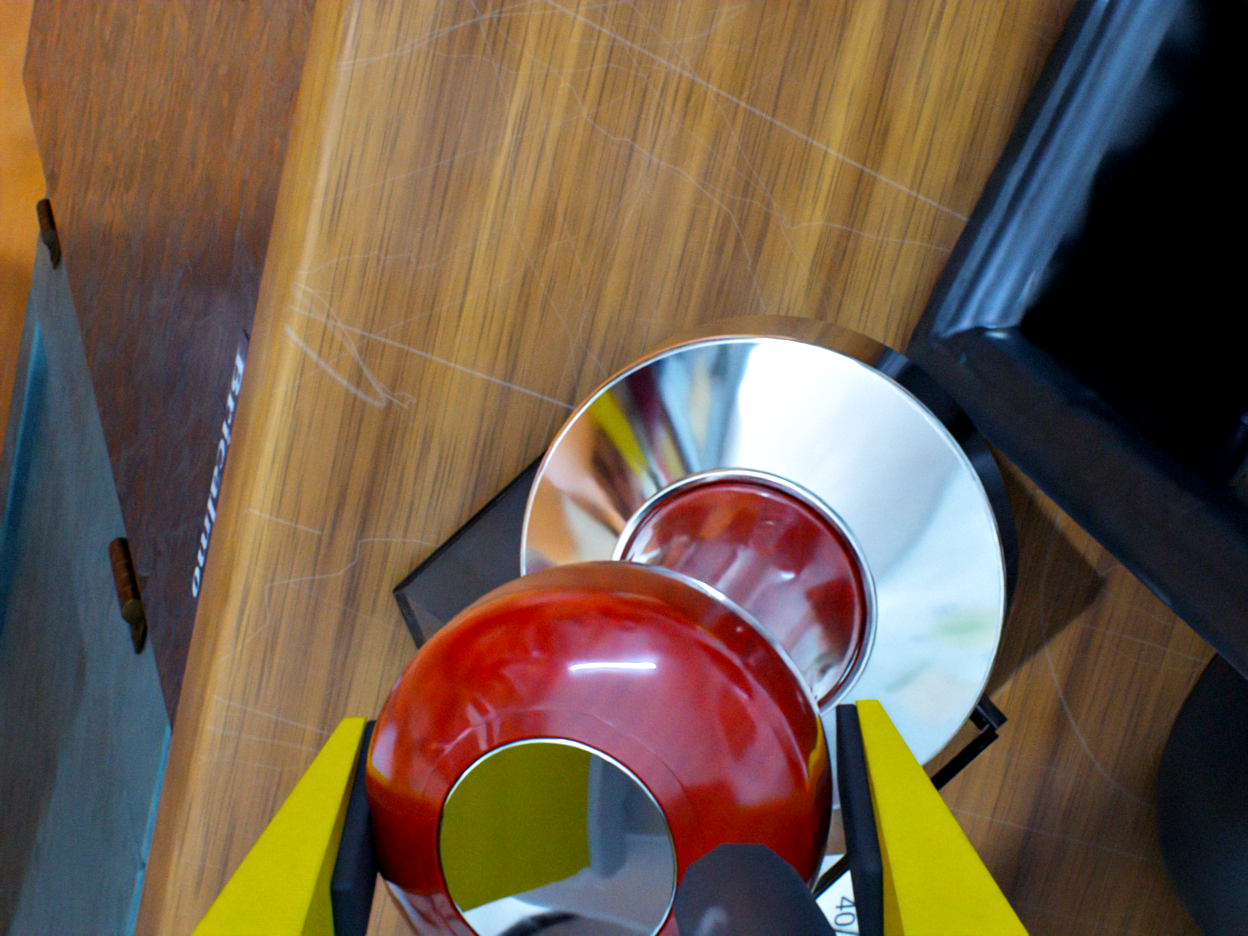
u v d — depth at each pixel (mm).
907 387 295
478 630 231
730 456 292
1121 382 542
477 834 228
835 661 287
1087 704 610
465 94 517
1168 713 618
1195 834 586
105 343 877
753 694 227
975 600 295
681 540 279
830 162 543
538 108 522
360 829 234
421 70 513
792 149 540
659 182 535
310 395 532
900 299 559
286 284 525
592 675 225
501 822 227
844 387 293
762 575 273
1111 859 629
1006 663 600
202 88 747
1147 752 620
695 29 525
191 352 708
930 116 545
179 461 705
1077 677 607
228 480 557
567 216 532
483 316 535
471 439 545
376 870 242
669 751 224
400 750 233
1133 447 486
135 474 777
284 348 527
